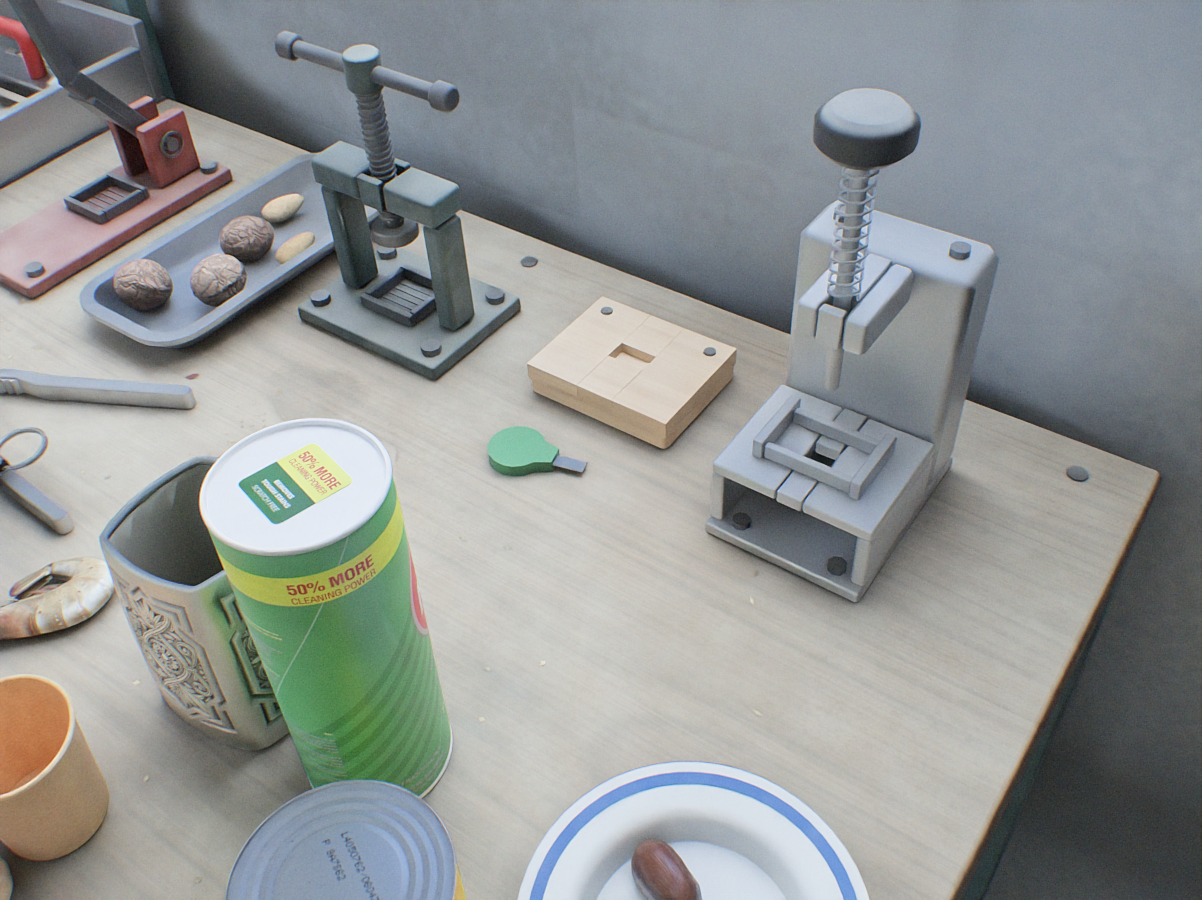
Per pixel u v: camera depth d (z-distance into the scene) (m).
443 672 0.565
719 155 0.745
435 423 0.696
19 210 0.885
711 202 0.772
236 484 0.415
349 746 0.471
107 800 0.517
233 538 0.396
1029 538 0.616
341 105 0.939
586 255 0.874
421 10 0.824
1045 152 0.618
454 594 0.600
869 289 0.535
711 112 0.729
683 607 0.589
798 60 0.672
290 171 0.875
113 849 0.503
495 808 0.512
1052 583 0.594
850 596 0.585
